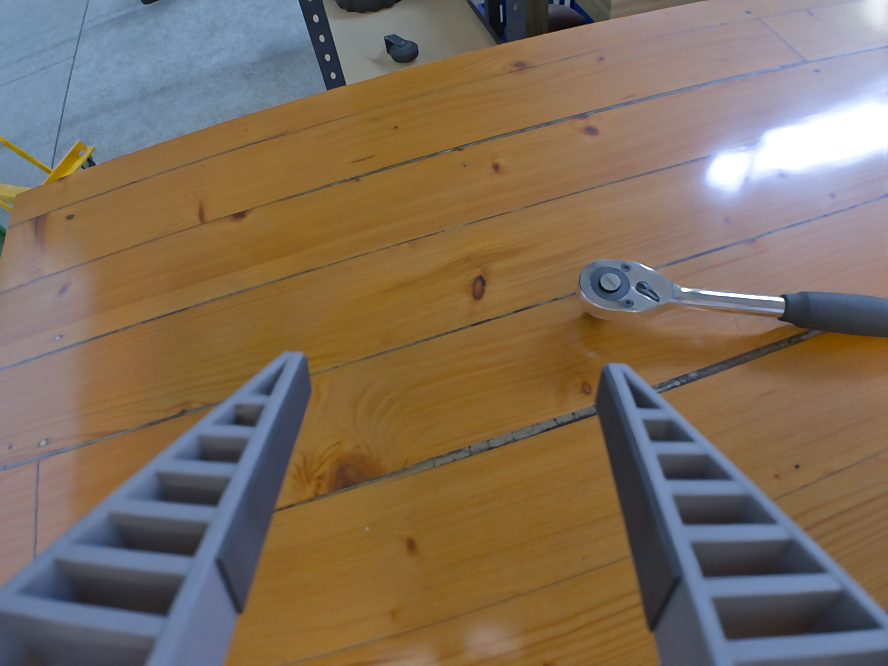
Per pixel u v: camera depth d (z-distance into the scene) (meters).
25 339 0.454
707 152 0.477
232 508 0.083
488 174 0.489
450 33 1.199
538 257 0.437
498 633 0.306
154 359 0.428
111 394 0.415
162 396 0.410
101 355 0.436
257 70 2.185
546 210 0.461
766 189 0.449
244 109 2.056
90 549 0.075
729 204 0.445
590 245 0.438
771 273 0.407
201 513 0.082
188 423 0.396
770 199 0.443
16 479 0.386
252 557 0.088
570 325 0.403
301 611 0.323
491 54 0.581
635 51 0.561
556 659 0.296
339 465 0.368
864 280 0.394
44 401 0.419
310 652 0.311
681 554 0.076
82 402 0.415
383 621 0.316
